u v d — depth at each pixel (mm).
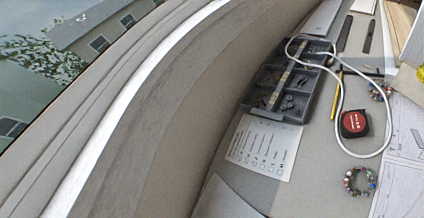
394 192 263
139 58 133
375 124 356
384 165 296
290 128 349
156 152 157
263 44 481
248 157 306
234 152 310
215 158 299
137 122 112
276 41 561
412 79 338
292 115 366
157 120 155
